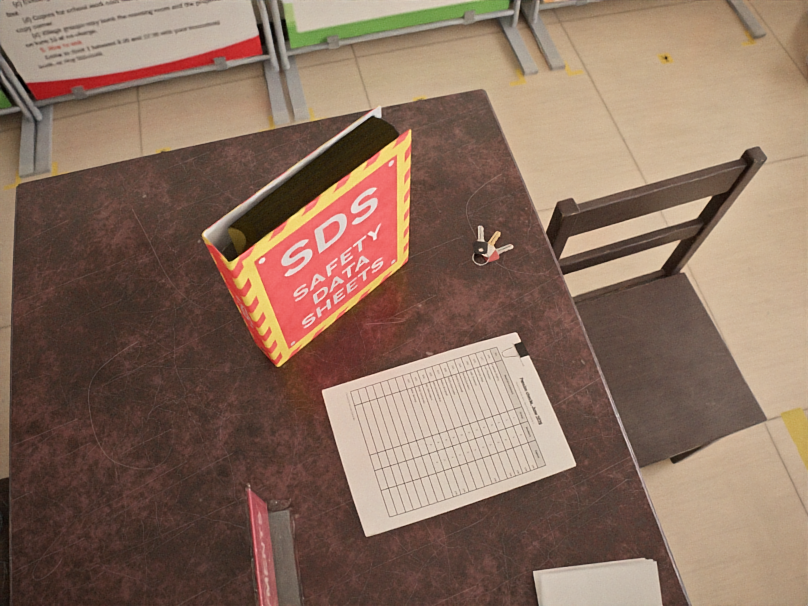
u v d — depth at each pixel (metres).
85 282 1.028
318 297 0.890
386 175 0.791
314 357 0.963
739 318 1.902
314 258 0.805
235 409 0.929
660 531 0.839
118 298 1.014
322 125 1.163
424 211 1.075
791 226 2.045
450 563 0.829
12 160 2.235
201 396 0.939
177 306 1.006
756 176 2.137
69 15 1.968
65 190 1.112
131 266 1.040
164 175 1.121
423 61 2.398
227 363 0.961
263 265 0.731
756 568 1.585
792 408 1.772
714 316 1.907
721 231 2.041
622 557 0.826
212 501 0.871
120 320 0.997
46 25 1.977
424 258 1.035
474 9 2.339
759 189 2.112
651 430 1.319
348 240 0.838
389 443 0.895
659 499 1.673
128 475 0.888
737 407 1.336
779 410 1.771
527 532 0.844
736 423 1.320
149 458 0.898
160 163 1.133
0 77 2.089
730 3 2.512
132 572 0.829
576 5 2.415
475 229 1.057
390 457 0.887
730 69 2.362
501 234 1.052
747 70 2.359
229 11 2.100
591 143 2.210
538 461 0.879
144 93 2.360
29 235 1.072
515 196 1.085
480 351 0.954
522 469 0.875
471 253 1.037
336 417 0.914
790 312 1.907
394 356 0.961
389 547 0.840
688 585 1.574
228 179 1.114
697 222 1.300
